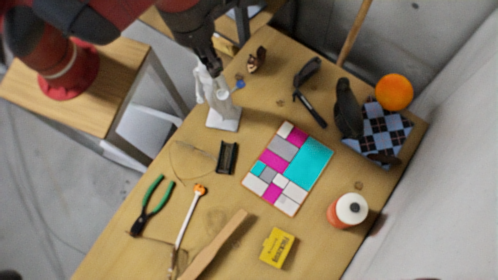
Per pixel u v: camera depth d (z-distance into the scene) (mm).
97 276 872
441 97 1125
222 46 1781
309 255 918
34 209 1740
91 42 416
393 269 587
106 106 988
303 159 977
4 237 1689
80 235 1724
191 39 582
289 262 911
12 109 1874
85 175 1804
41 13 384
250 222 932
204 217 928
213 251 872
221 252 908
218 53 1865
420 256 511
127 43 1042
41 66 839
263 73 1040
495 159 459
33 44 719
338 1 1504
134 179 1815
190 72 1982
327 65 1057
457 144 670
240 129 994
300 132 996
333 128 1008
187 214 928
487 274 318
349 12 1526
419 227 596
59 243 1705
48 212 1742
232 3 599
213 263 900
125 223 912
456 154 640
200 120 994
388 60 1662
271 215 939
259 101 1017
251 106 1012
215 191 947
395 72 1710
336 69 1055
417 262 508
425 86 1659
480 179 470
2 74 1927
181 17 521
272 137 989
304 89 1033
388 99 953
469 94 798
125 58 1029
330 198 958
